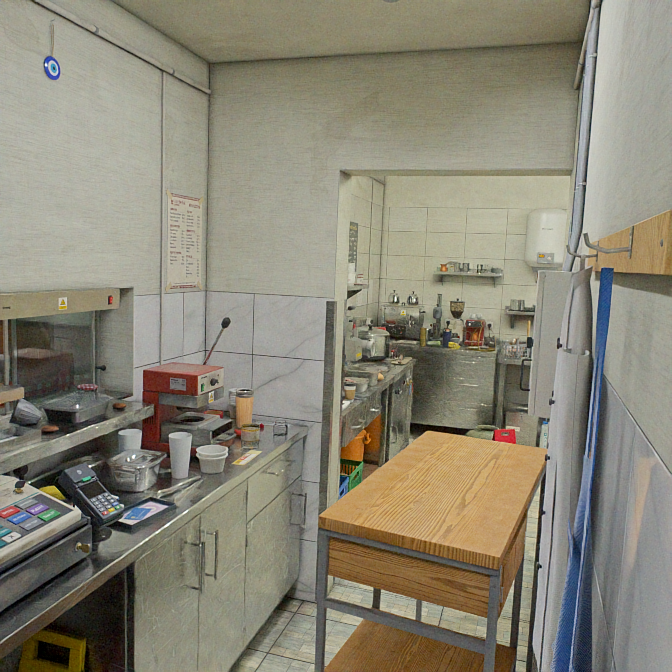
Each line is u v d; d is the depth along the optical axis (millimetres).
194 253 3006
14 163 1940
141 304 2628
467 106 2690
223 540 2273
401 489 1984
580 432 1054
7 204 1925
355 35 2567
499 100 2650
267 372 3088
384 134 2805
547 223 5792
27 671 1834
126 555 1671
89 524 1640
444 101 2716
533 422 5840
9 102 1905
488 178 6289
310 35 2588
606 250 784
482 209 6336
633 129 950
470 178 6340
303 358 3025
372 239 6297
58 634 1813
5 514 1508
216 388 2570
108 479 2207
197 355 3107
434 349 5994
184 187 2882
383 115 2798
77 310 2206
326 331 2975
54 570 1505
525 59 2604
